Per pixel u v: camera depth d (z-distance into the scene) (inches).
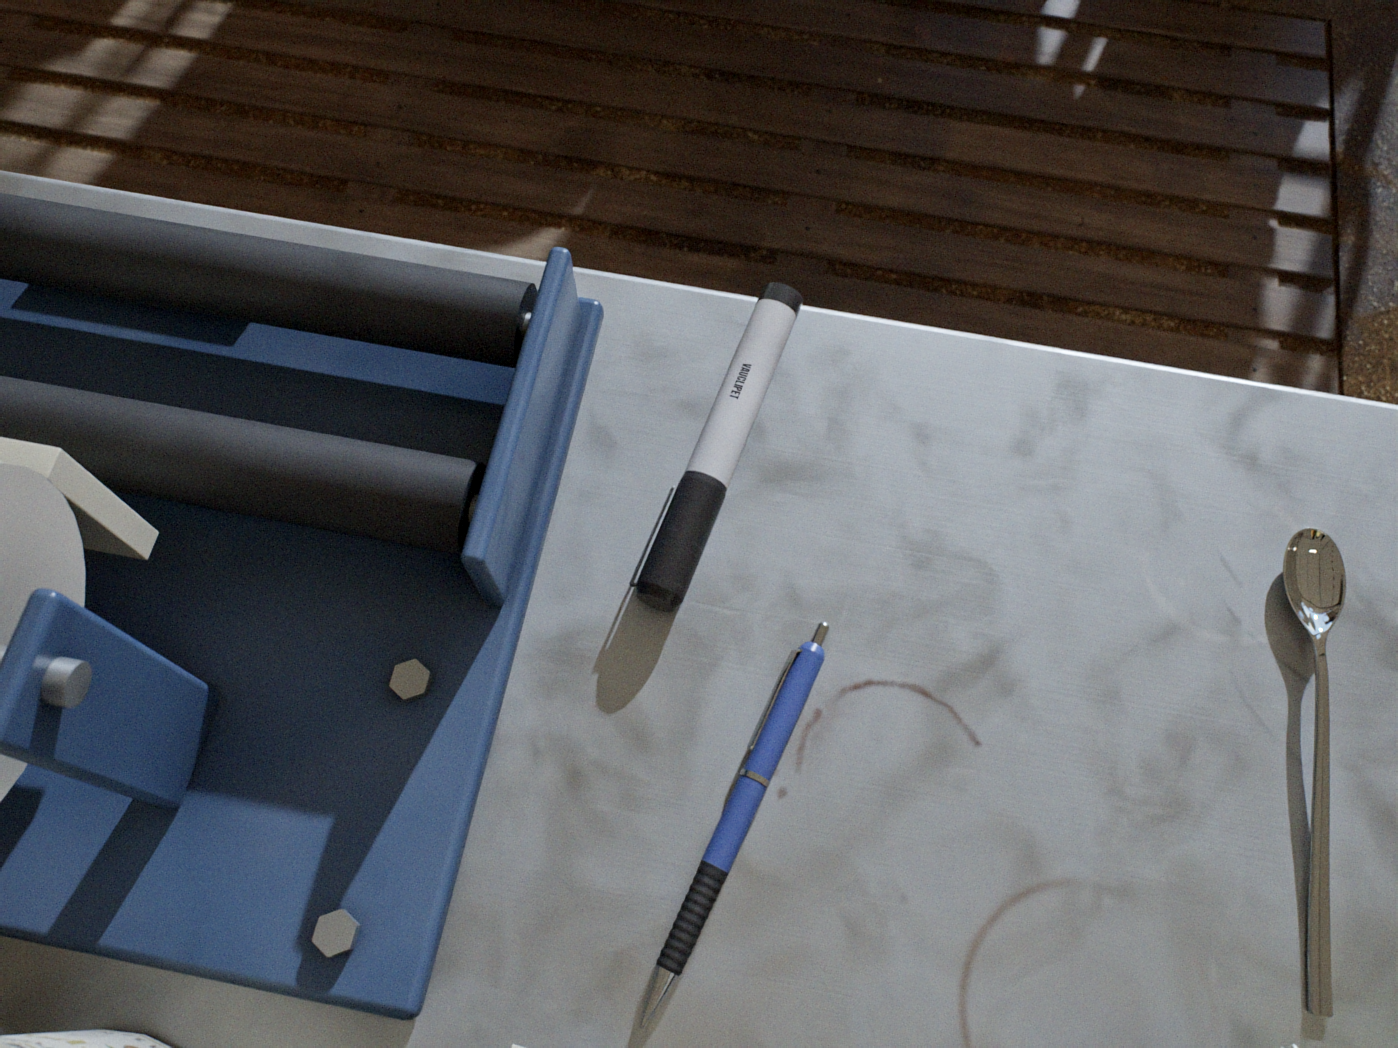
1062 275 57.76
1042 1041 15.17
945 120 61.52
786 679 16.72
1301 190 60.05
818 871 15.96
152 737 14.59
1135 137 61.58
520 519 16.89
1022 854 16.09
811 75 62.61
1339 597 17.41
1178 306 57.14
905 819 16.26
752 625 17.34
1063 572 17.75
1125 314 57.22
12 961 15.36
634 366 19.06
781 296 18.87
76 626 12.56
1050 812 16.33
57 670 12.18
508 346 17.11
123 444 16.10
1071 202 59.53
